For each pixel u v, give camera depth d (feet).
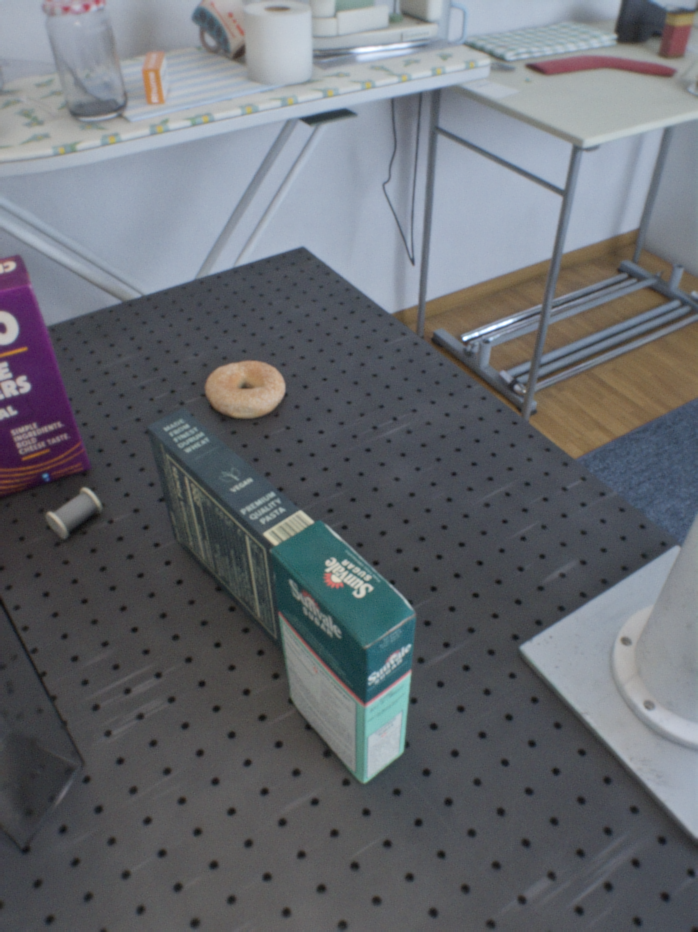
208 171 5.265
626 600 2.031
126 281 4.666
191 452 1.868
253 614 1.996
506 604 2.068
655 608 1.747
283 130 4.536
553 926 1.490
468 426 2.610
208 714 1.837
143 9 4.414
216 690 1.884
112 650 1.969
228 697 1.870
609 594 2.046
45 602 2.081
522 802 1.675
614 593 2.049
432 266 6.999
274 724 1.817
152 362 2.895
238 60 4.164
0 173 3.240
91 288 5.318
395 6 4.775
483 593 2.096
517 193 7.021
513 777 1.717
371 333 3.026
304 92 3.741
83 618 2.042
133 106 3.595
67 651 1.967
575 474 2.435
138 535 2.258
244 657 1.953
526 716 1.827
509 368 6.758
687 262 7.953
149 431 1.939
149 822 1.680
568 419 6.243
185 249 5.535
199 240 5.552
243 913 1.513
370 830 1.634
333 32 4.090
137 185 5.051
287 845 1.612
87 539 2.248
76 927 1.492
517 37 5.630
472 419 2.637
